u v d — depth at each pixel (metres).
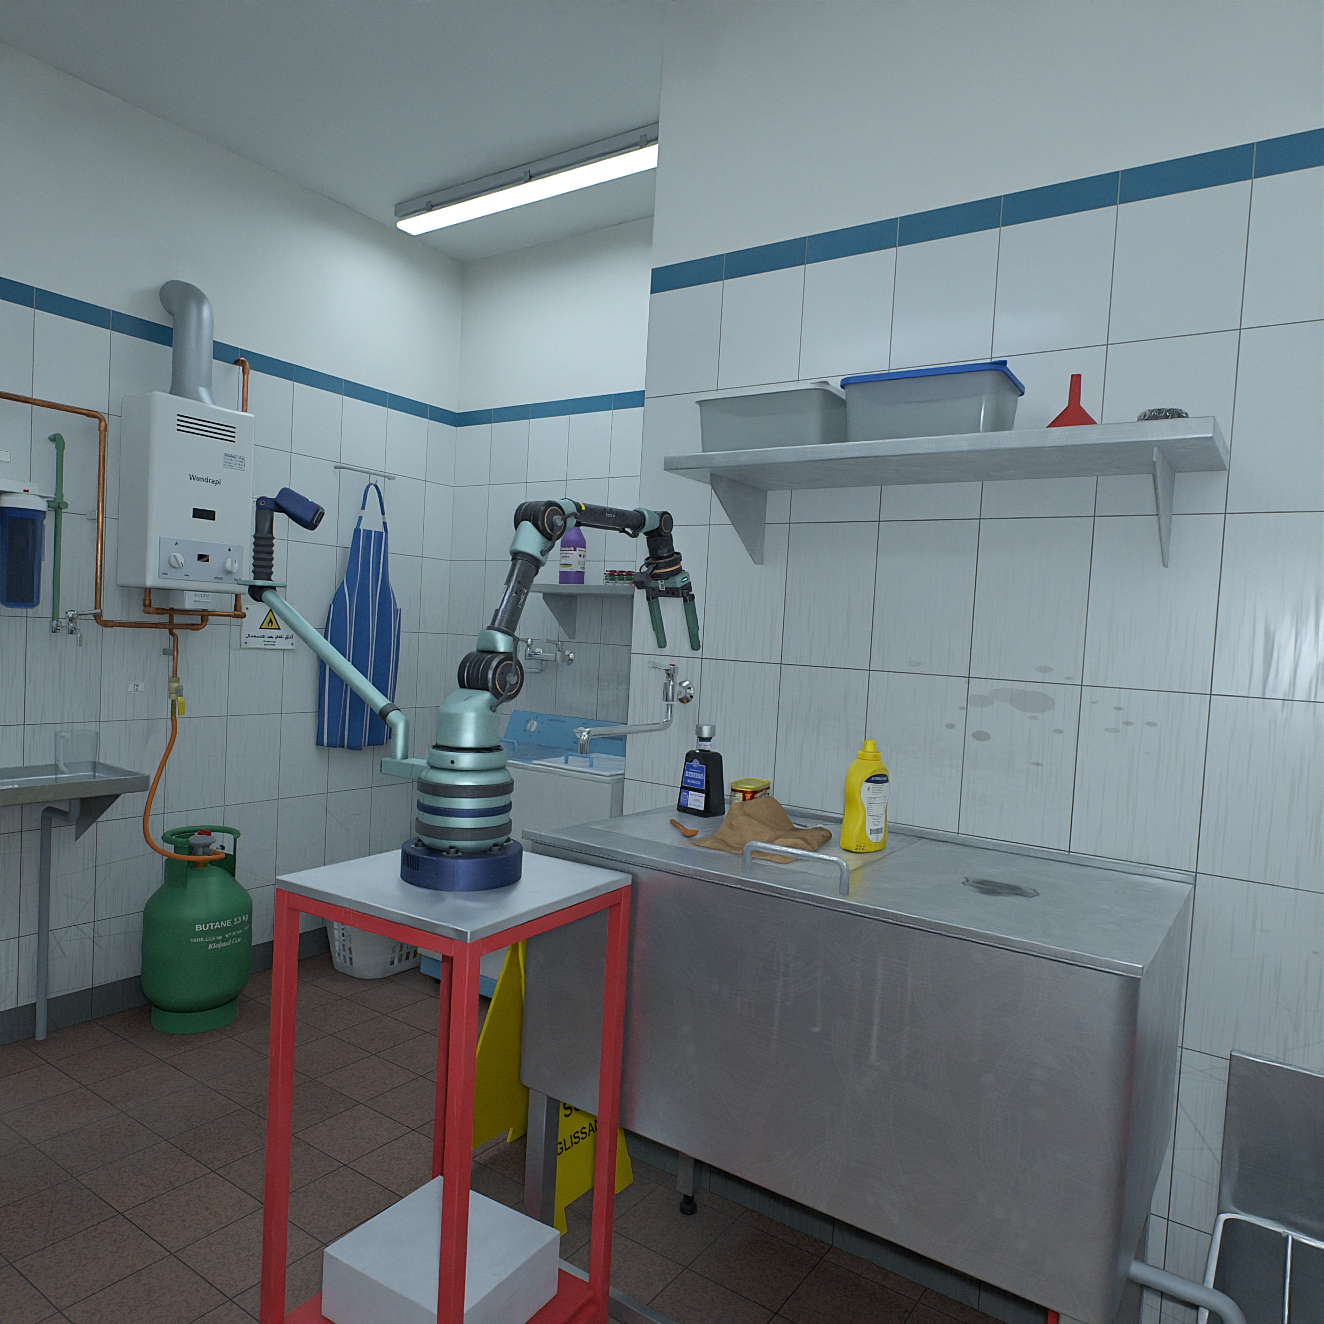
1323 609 1.494
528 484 3.648
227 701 3.136
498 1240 1.439
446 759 1.345
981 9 1.787
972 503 1.803
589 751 3.326
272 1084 1.354
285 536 3.268
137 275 2.808
